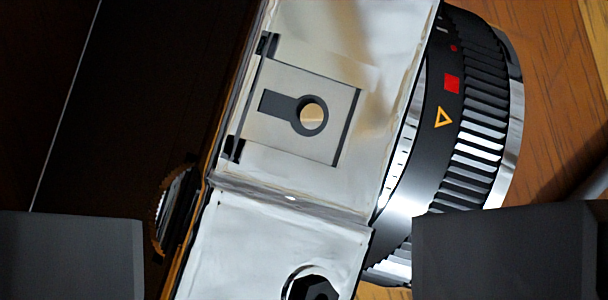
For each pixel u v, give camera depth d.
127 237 0.196
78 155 0.284
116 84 0.280
